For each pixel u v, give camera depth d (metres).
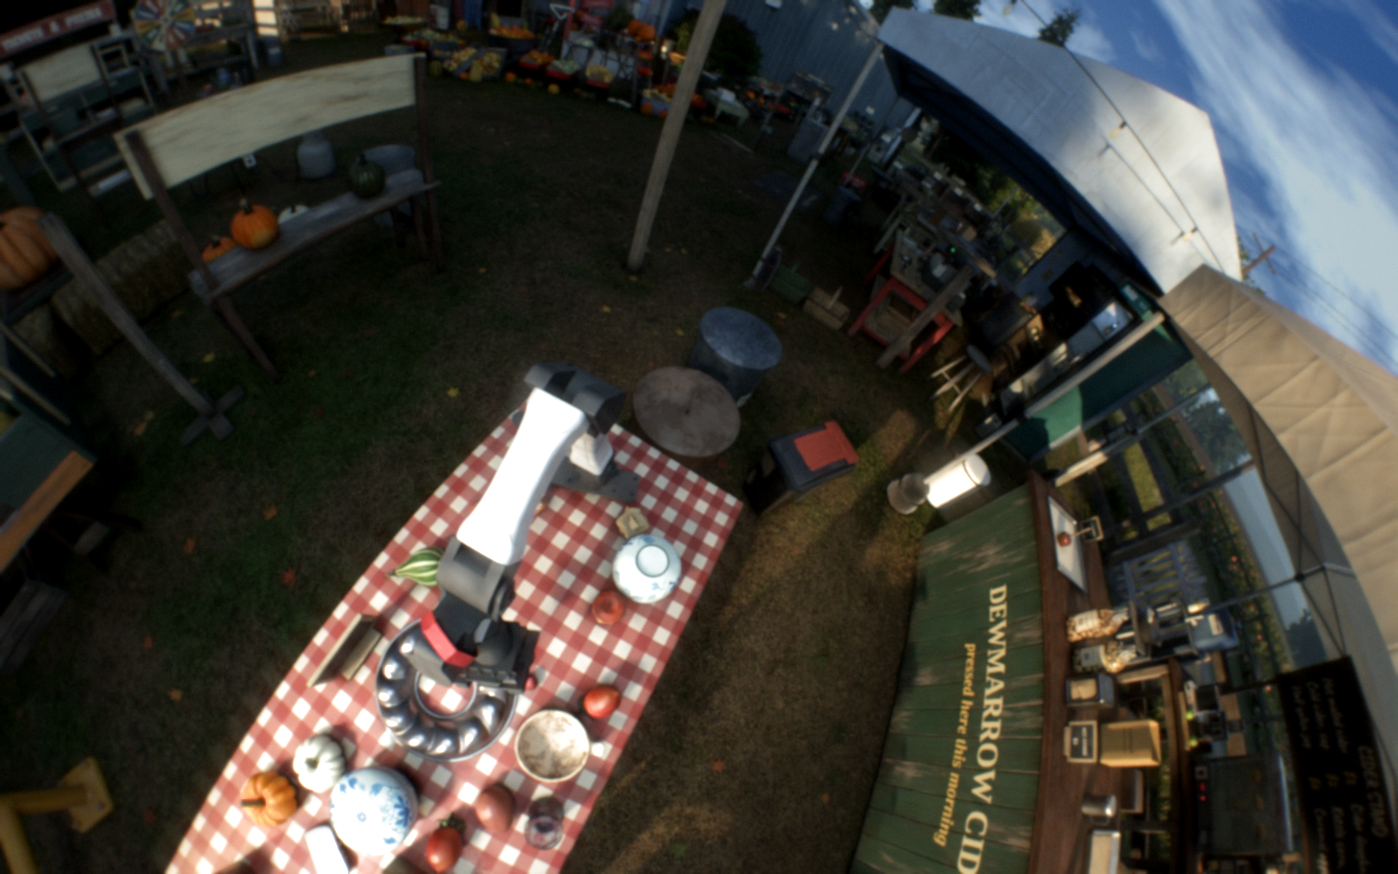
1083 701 0.903
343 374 1.442
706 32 1.337
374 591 0.522
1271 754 0.779
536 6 11.146
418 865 0.336
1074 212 4.219
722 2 1.223
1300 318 0.552
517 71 4.801
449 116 3.126
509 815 0.413
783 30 9.759
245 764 0.281
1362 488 0.270
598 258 2.580
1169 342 2.116
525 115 3.689
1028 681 1.117
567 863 0.924
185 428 0.931
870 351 3.326
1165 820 1.787
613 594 0.642
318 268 1.615
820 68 10.438
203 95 1.205
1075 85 1.193
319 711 0.387
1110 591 3.241
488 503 0.347
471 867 0.369
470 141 2.929
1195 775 1.110
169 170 0.430
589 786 0.511
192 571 0.771
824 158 7.811
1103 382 2.659
